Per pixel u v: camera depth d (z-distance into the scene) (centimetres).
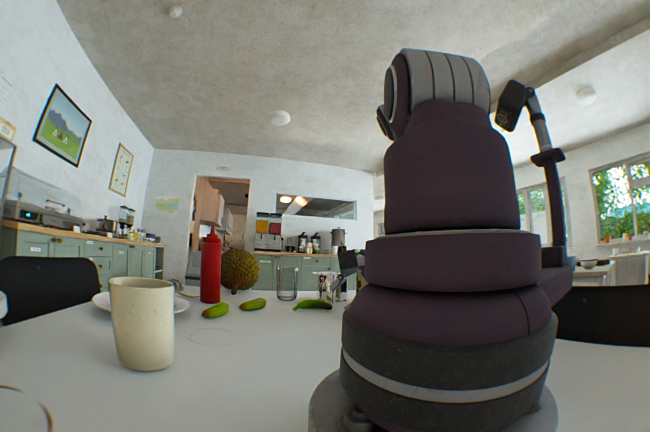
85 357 14.3
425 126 10.9
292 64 181.1
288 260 337.2
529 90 28.7
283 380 21.7
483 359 6.1
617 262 146.1
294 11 123.9
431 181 10.4
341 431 8.9
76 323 20.7
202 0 102.6
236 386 19.2
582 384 9.3
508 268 7.5
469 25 113.2
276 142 339.7
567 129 191.1
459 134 9.8
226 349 28.2
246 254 76.5
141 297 18.2
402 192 11.8
